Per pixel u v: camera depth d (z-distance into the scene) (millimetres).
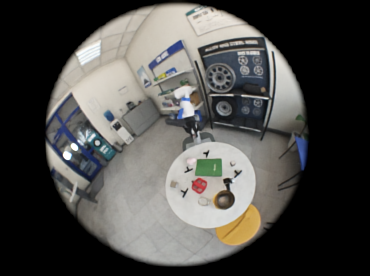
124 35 751
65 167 964
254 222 182
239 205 290
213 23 351
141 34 887
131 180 1377
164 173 1272
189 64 1124
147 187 1160
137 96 2699
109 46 813
